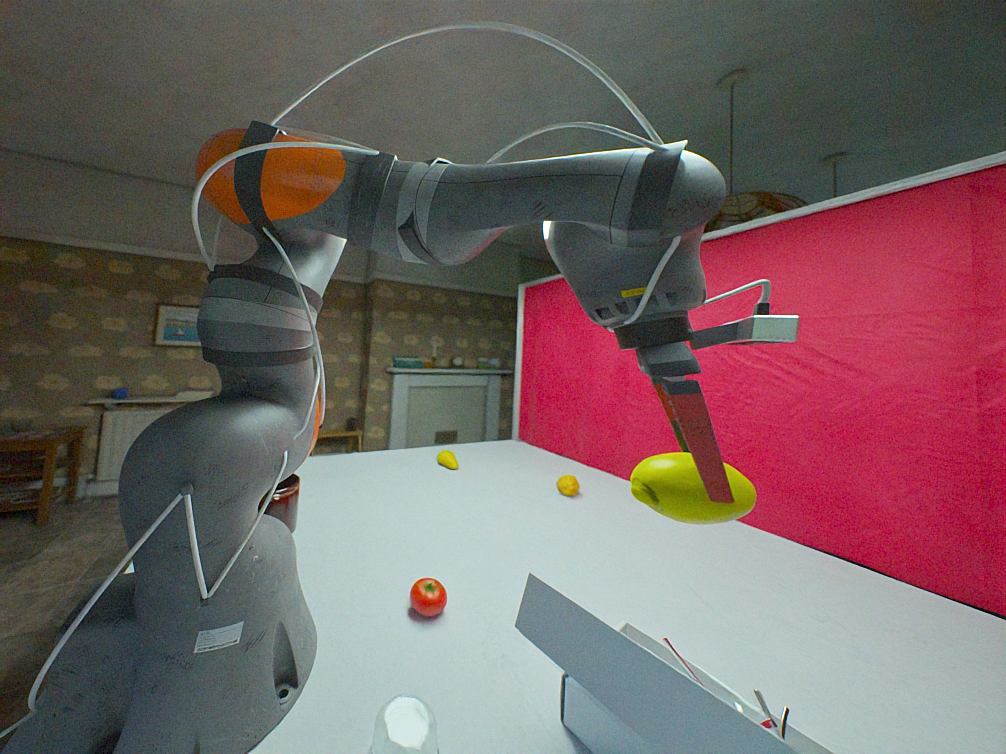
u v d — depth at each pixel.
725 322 0.891
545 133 1.713
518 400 1.584
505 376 3.286
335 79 1.422
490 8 1.112
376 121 1.669
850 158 1.826
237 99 1.555
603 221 0.254
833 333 0.715
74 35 1.262
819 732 0.350
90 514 1.927
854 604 0.545
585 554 0.660
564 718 0.349
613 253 0.282
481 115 1.602
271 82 1.450
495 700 0.371
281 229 0.380
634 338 0.299
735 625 0.492
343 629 0.460
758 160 1.872
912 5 1.057
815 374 0.732
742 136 1.683
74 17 1.193
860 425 0.676
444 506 0.850
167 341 2.327
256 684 0.336
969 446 0.566
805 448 0.737
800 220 0.771
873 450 0.658
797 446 0.747
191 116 1.680
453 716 0.353
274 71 1.392
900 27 1.126
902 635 0.484
